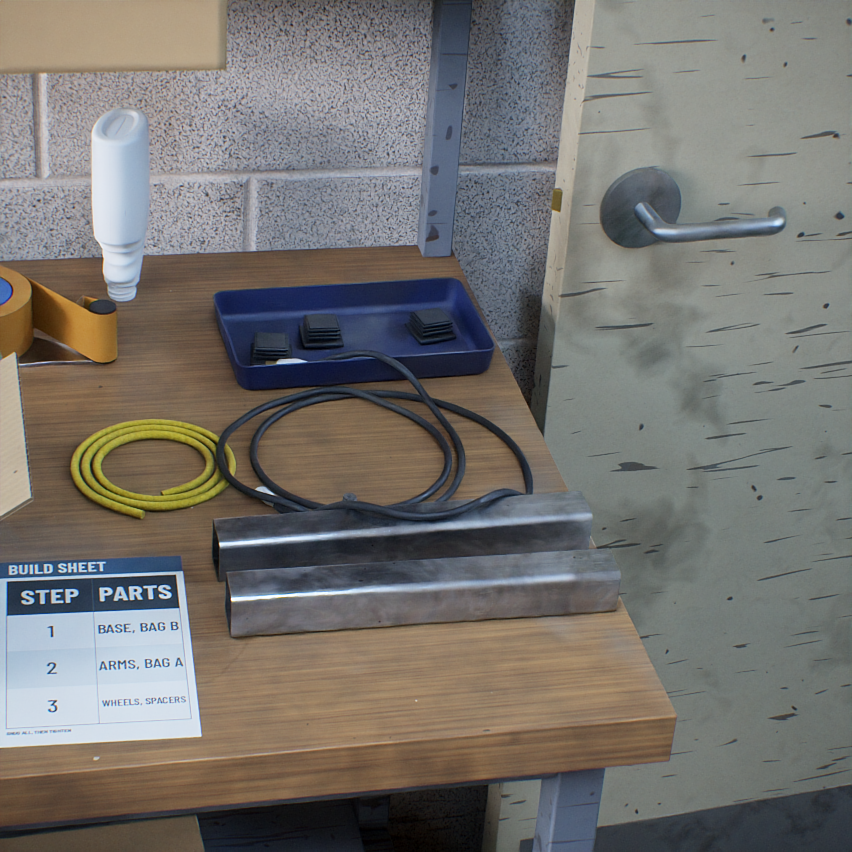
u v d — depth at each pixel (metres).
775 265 2.053
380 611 1.583
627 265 1.999
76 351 1.899
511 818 2.348
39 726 1.472
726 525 2.214
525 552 1.681
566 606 1.617
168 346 1.926
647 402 2.094
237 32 1.987
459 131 2.043
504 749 1.513
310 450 1.796
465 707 1.523
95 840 2.094
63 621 1.573
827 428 2.185
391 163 2.096
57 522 1.681
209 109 2.022
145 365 1.895
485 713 1.519
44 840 2.089
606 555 1.630
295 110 2.042
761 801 2.459
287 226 2.108
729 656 2.318
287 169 2.075
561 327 2.014
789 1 1.900
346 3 1.995
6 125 1.985
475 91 2.073
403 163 2.099
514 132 2.107
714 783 2.420
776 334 2.099
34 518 1.683
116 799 1.458
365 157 2.086
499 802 2.335
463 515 1.662
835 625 2.343
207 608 1.600
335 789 1.498
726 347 2.088
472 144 2.104
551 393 2.052
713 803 2.437
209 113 2.025
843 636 2.357
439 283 2.014
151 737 1.470
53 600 1.594
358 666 1.554
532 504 1.682
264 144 2.055
